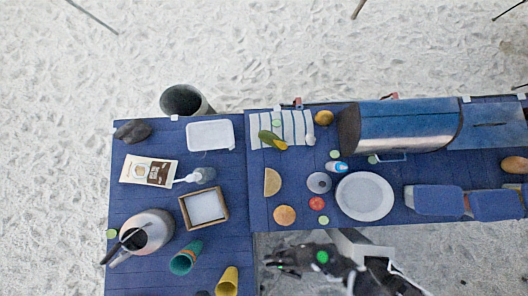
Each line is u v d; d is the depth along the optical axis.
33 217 1.563
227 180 0.748
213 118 0.787
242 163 0.758
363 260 0.625
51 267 1.504
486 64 1.744
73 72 1.758
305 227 0.663
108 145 1.651
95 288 1.479
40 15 1.851
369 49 1.775
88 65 1.768
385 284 0.526
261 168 0.695
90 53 1.786
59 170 1.621
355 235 0.777
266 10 1.844
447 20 1.816
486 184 0.682
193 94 1.314
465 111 0.652
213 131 0.694
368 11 1.836
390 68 1.744
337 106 0.729
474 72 1.733
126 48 1.792
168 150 0.768
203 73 1.748
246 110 0.732
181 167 0.757
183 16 1.840
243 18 1.833
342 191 0.673
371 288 0.343
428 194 0.607
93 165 1.625
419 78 1.728
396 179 0.686
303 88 1.720
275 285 1.475
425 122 0.552
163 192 0.743
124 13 1.849
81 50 1.791
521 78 1.722
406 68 1.743
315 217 0.668
